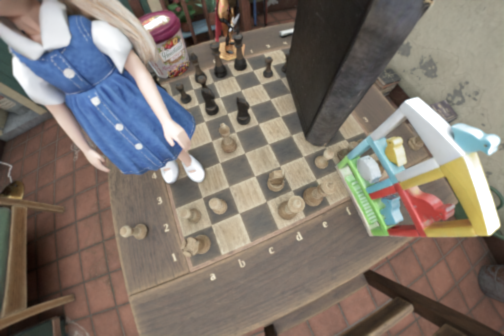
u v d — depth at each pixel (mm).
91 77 112
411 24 119
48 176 1076
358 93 201
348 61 171
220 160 323
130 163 189
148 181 308
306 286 254
